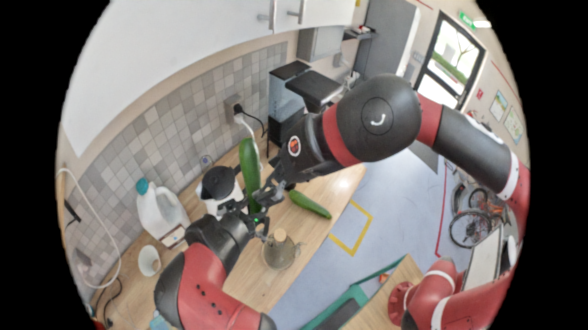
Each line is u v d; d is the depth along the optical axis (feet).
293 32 2.654
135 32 0.415
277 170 1.125
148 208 1.474
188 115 2.000
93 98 0.371
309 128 0.743
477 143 0.594
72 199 0.760
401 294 2.015
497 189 0.529
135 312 1.333
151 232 1.551
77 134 0.337
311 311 4.258
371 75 5.397
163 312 0.524
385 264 5.103
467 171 0.715
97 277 1.232
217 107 2.352
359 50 5.139
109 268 1.508
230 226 1.080
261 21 0.986
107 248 1.434
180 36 0.639
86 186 0.968
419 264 5.079
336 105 0.752
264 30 1.057
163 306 0.528
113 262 1.585
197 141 2.351
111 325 0.960
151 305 1.488
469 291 0.612
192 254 0.786
